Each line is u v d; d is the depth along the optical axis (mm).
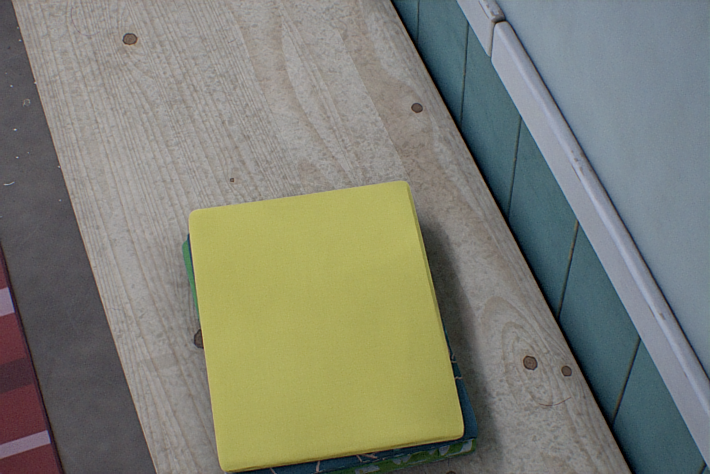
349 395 1096
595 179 1036
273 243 1173
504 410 1148
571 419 1141
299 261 1162
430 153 1289
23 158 2303
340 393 1097
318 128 1307
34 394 2063
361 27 1373
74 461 2009
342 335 1124
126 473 1997
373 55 1353
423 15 1326
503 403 1151
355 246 1168
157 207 1265
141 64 1356
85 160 1296
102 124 1318
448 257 1228
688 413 966
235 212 1191
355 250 1166
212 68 1350
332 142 1298
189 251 1193
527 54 1108
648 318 989
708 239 883
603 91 979
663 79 875
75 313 2141
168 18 1387
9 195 2264
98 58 1362
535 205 1178
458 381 1116
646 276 990
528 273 1217
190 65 1353
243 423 1086
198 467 1128
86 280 2172
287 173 1281
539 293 1206
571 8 988
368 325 1128
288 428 1083
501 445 1131
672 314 974
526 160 1165
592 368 1161
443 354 1113
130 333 1197
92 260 1237
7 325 2127
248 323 1132
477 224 1246
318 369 1109
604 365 1129
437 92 1327
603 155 1018
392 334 1124
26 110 2357
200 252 1170
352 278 1152
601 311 1097
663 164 917
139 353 1186
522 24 1097
